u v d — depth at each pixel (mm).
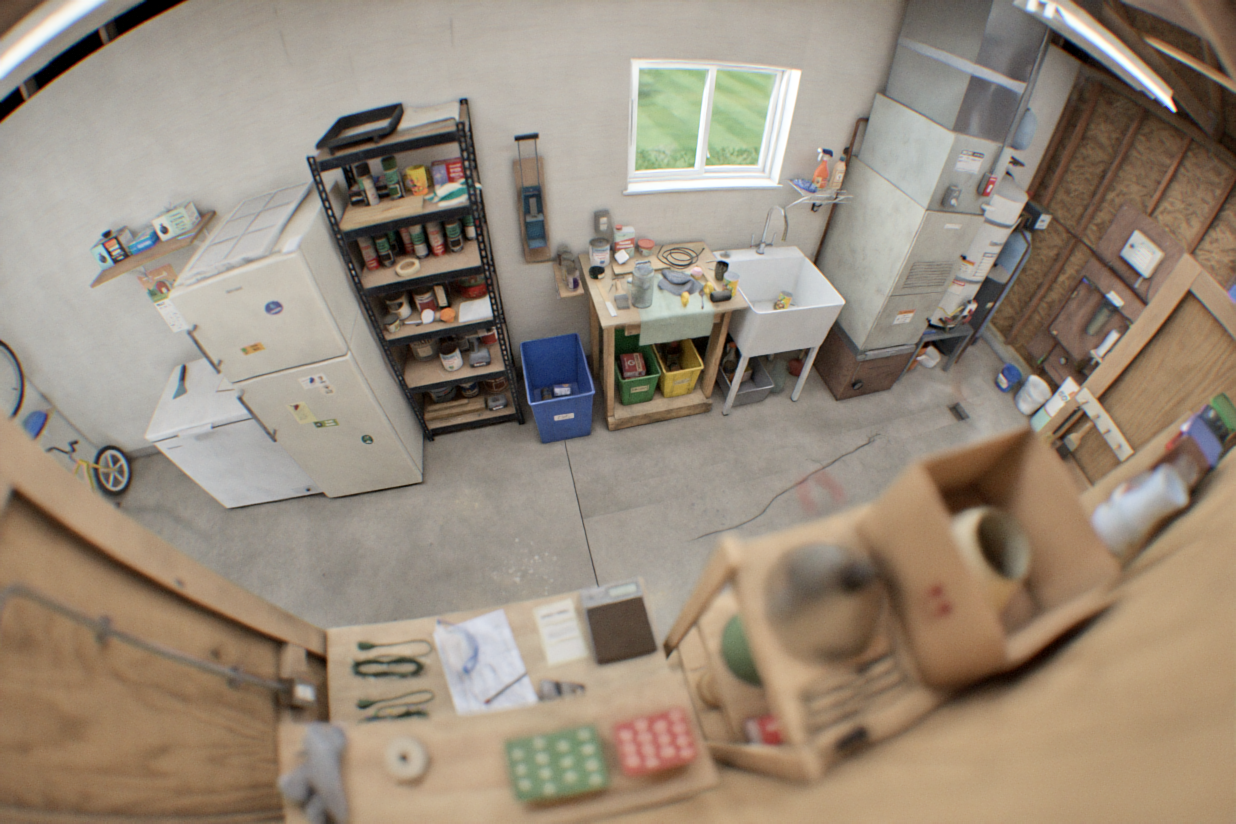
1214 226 1276
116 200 1296
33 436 1562
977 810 198
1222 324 722
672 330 2215
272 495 2342
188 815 456
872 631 604
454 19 1374
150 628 588
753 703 878
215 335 1408
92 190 1188
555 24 1497
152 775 428
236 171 1513
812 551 677
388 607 2098
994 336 3427
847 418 2932
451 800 631
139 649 538
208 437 1843
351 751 663
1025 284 3032
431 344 2440
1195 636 179
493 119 1767
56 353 1632
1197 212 1372
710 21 1595
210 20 978
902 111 1797
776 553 738
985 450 658
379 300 2229
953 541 523
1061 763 183
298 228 1410
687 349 2850
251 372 1601
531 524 2437
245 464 2074
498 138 1844
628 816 595
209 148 1375
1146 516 478
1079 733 204
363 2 1199
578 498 2544
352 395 1879
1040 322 2963
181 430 1740
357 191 1701
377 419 2039
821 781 465
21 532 338
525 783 630
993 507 749
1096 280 2277
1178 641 198
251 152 1482
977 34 1220
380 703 1121
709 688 1055
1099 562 498
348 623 2020
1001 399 3090
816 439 2821
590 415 2645
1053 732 237
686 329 2233
